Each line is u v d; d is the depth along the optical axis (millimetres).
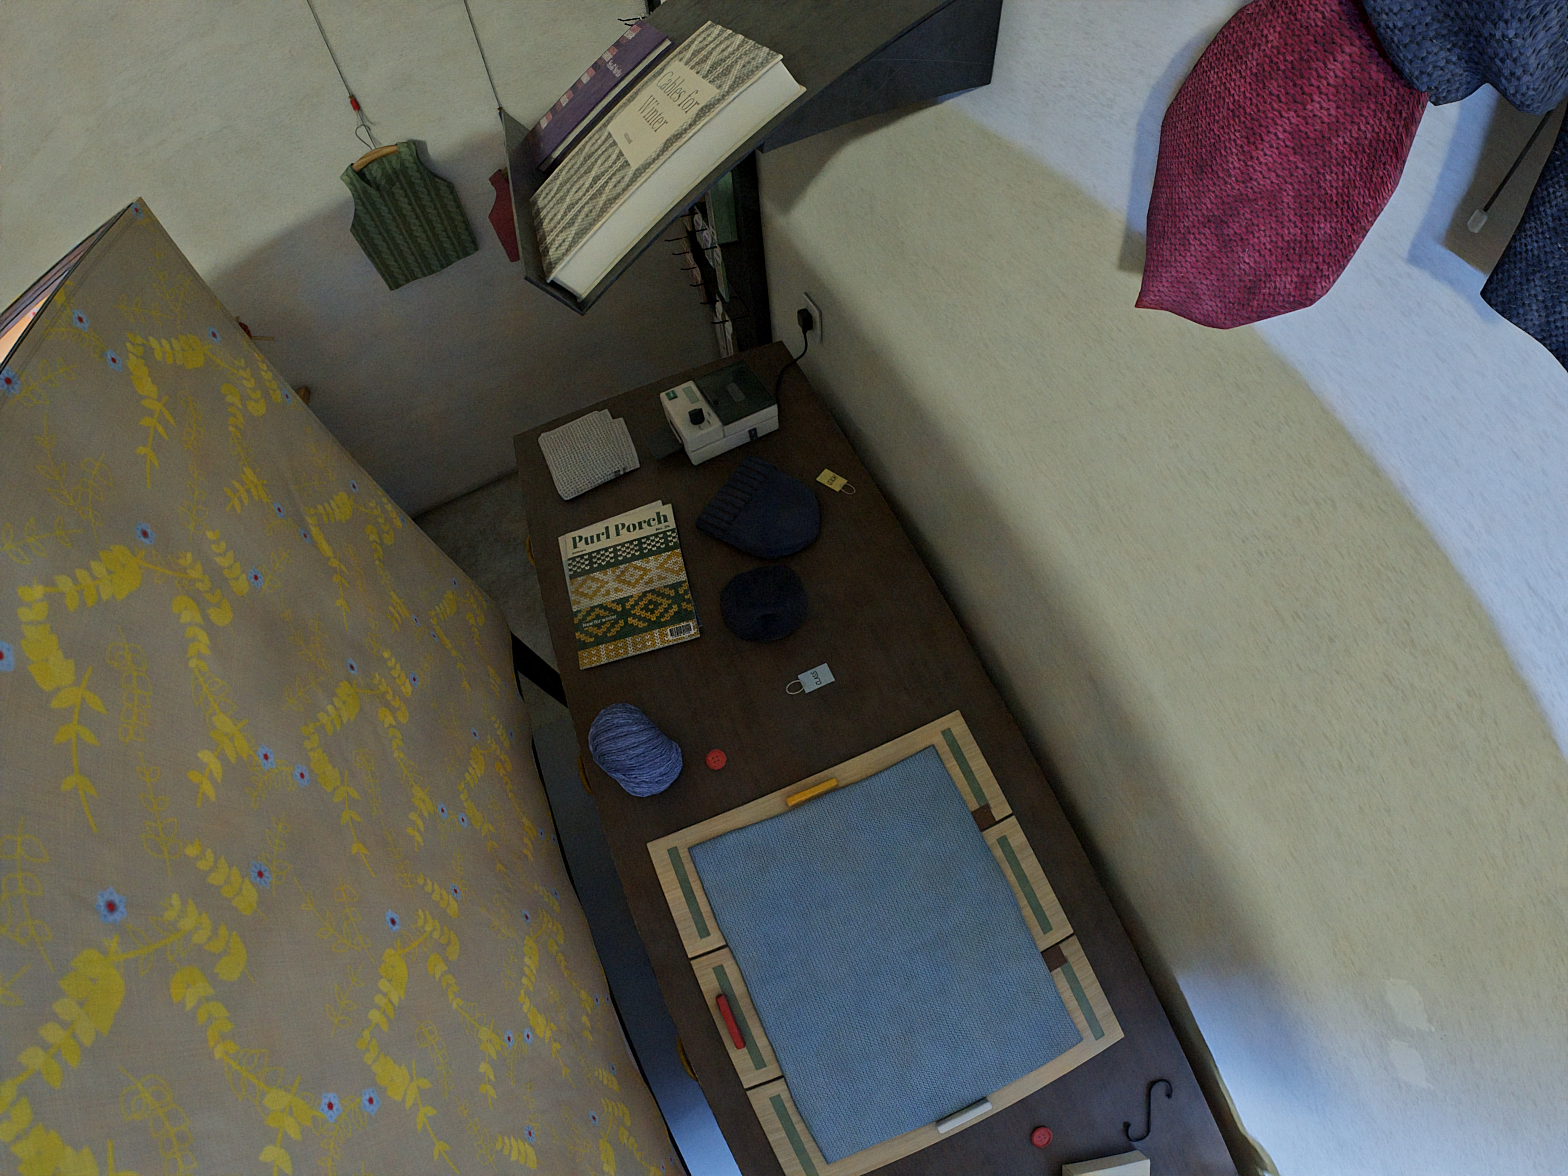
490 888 671
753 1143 634
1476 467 218
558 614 1000
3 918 119
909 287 775
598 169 484
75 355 242
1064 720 842
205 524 386
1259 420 364
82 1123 107
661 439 1134
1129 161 359
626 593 1001
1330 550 342
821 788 838
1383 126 140
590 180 486
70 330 236
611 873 1528
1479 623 240
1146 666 611
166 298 354
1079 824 903
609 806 853
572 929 837
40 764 177
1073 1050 670
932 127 552
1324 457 322
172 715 300
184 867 258
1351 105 146
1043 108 404
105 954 171
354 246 1362
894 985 726
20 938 124
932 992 719
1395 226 208
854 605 994
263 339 1212
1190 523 475
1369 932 366
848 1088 662
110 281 280
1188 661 539
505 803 835
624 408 1217
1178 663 555
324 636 538
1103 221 416
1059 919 757
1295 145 177
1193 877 628
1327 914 416
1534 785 213
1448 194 170
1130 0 270
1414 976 316
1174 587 525
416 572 828
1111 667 679
